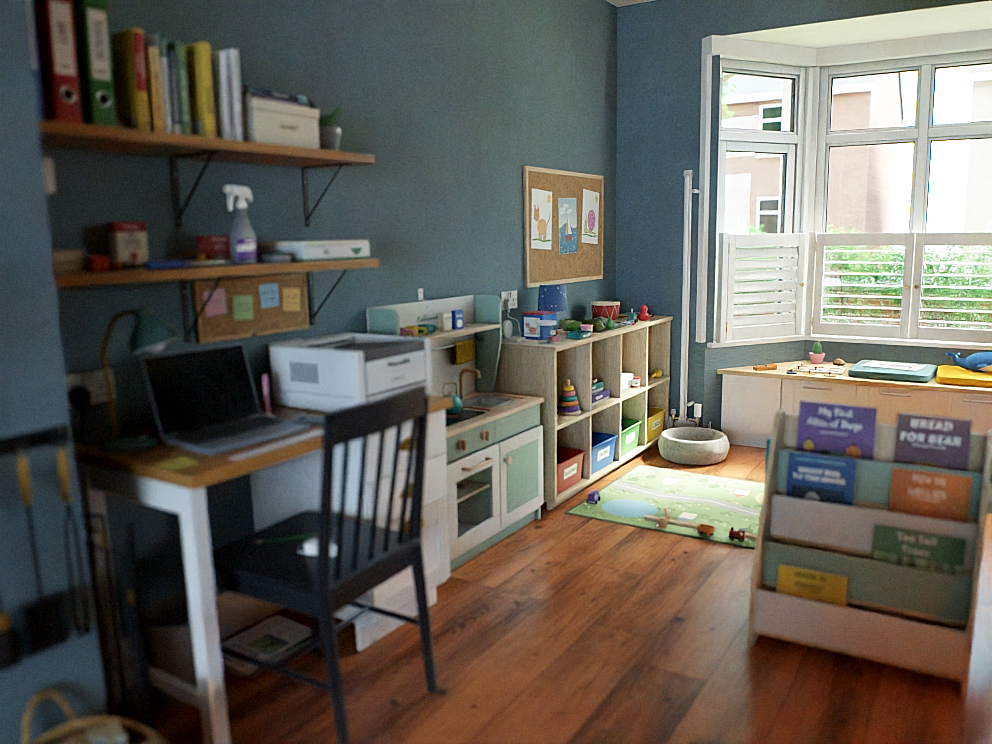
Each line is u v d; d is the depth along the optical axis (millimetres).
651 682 2218
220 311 2403
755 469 4214
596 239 4582
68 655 1661
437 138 3263
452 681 2243
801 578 2343
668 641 2443
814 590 2324
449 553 2670
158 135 1916
